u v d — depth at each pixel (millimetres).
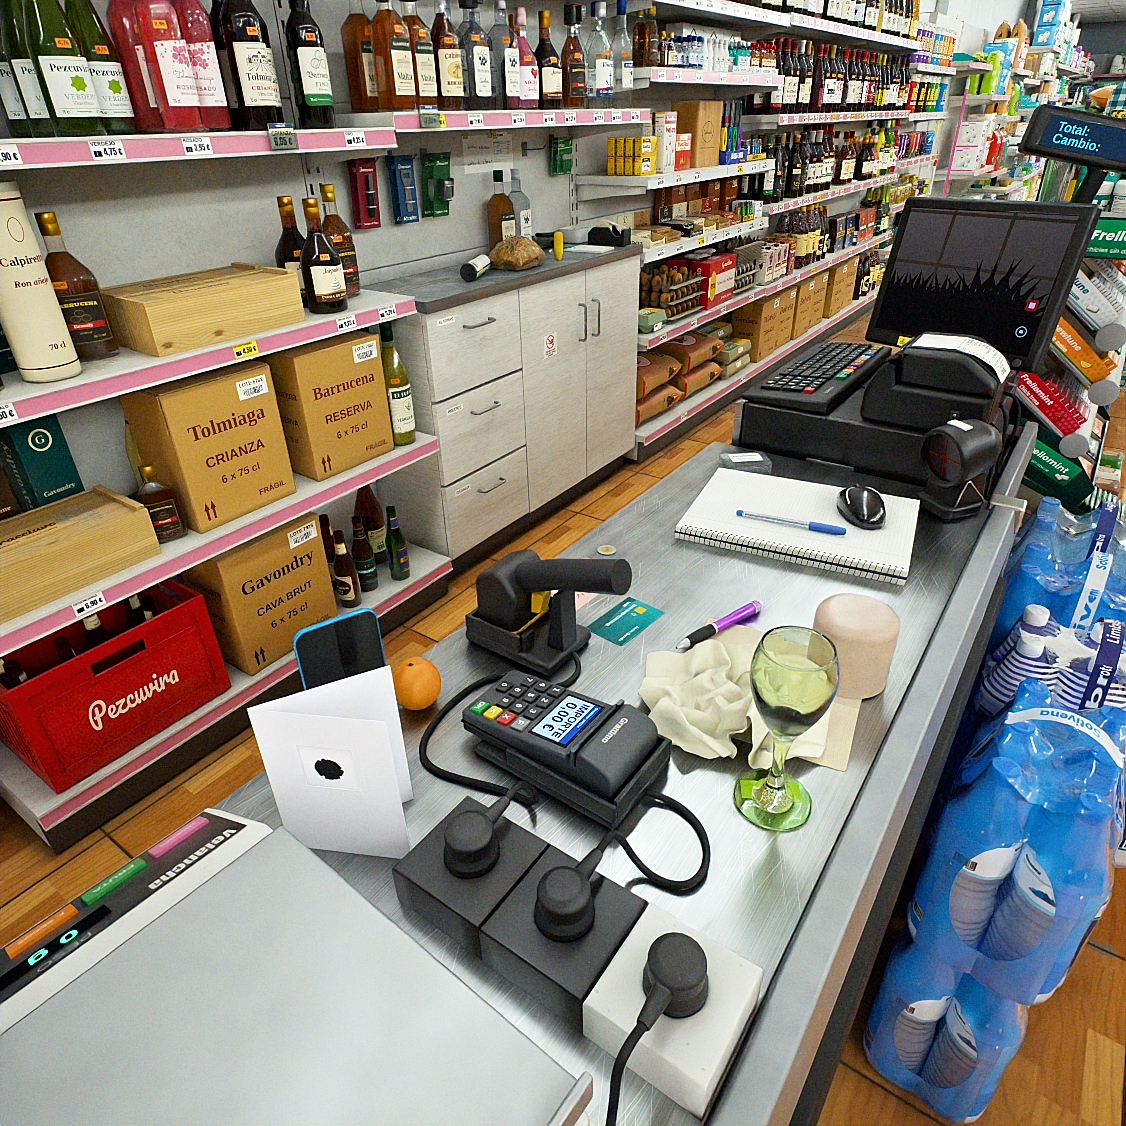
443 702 757
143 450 1619
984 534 1007
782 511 1060
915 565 963
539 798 647
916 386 1135
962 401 1098
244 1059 365
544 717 670
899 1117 1121
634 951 487
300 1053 367
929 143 5805
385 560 2291
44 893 1483
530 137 2573
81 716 1513
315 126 1634
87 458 1689
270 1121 342
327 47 1883
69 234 1540
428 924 548
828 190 4222
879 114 4547
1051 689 1151
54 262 1366
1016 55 7112
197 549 1596
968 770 1021
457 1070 359
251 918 430
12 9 1226
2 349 1381
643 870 573
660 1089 450
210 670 1735
